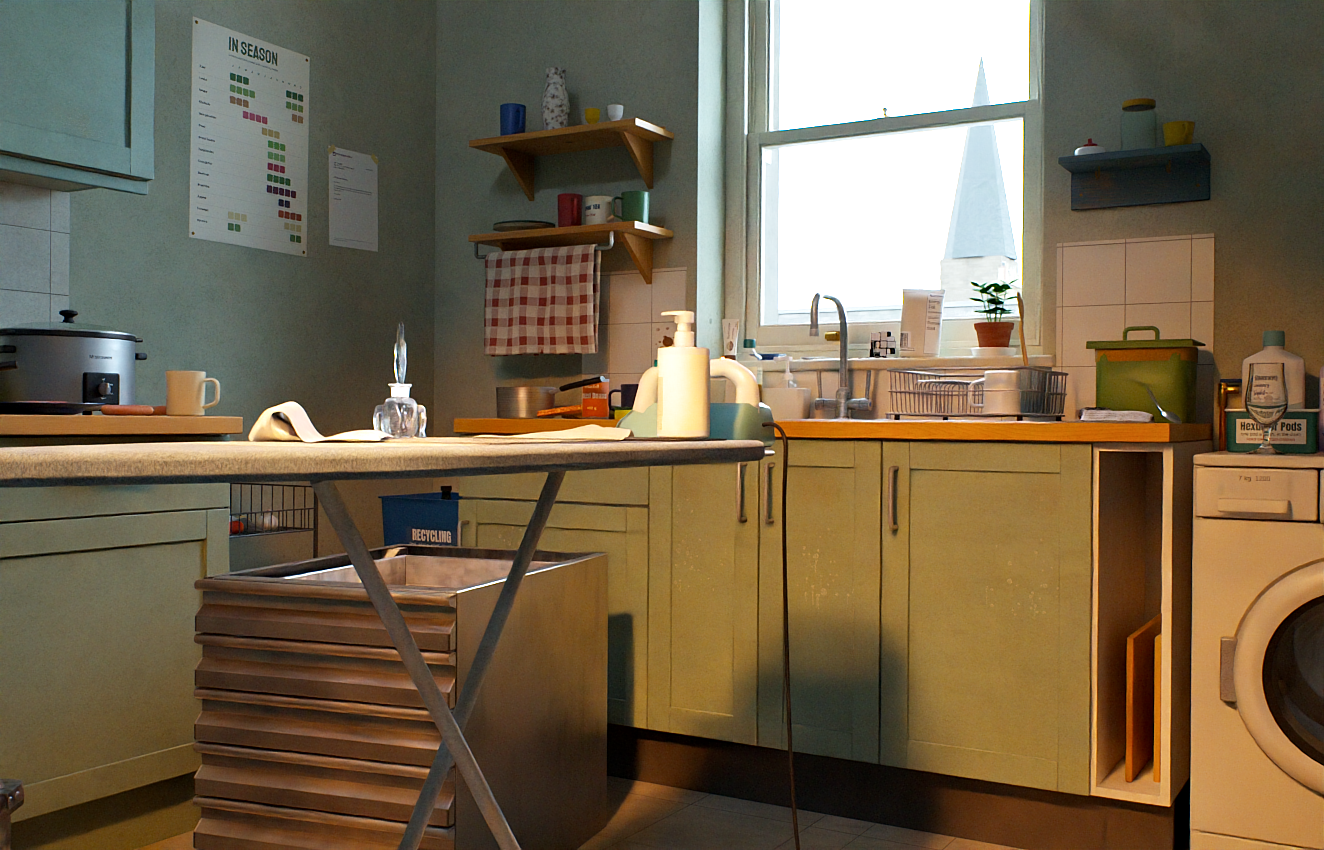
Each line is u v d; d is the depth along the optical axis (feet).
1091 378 10.382
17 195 9.795
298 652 7.535
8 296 9.738
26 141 8.750
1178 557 8.537
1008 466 8.790
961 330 11.613
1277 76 9.711
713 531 10.001
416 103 13.711
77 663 8.190
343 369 12.808
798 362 11.640
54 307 10.067
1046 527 8.682
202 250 11.314
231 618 7.665
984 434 8.807
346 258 12.833
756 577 9.779
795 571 9.640
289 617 7.554
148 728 8.652
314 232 12.459
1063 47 10.530
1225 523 8.081
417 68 13.721
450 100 13.876
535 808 8.230
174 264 11.061
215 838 7.702
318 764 7.447
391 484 13.418
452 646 7.193
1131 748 8.651
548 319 12.351
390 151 13.370
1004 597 8.828
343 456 3.922
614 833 9.221
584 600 8.967
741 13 12.703
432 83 13.931
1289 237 9.665
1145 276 10.171
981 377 10.846
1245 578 8.020
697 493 10.076
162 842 8.953
